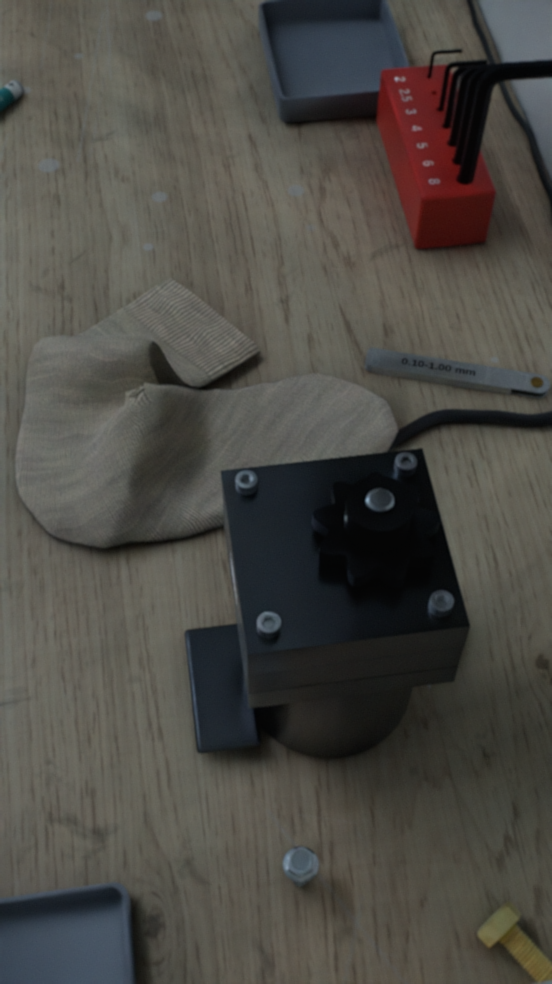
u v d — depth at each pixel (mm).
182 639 535
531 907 466
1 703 515
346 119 754
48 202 705
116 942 455
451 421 607
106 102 762
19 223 694
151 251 681
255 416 600
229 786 494
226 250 683
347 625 407
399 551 412
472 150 639
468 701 518
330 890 470
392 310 656
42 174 720
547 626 540
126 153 732
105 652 530
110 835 482
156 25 812
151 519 560
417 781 496
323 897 468
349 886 471
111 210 702
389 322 650
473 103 620
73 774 497
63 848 478
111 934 457
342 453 582
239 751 503
